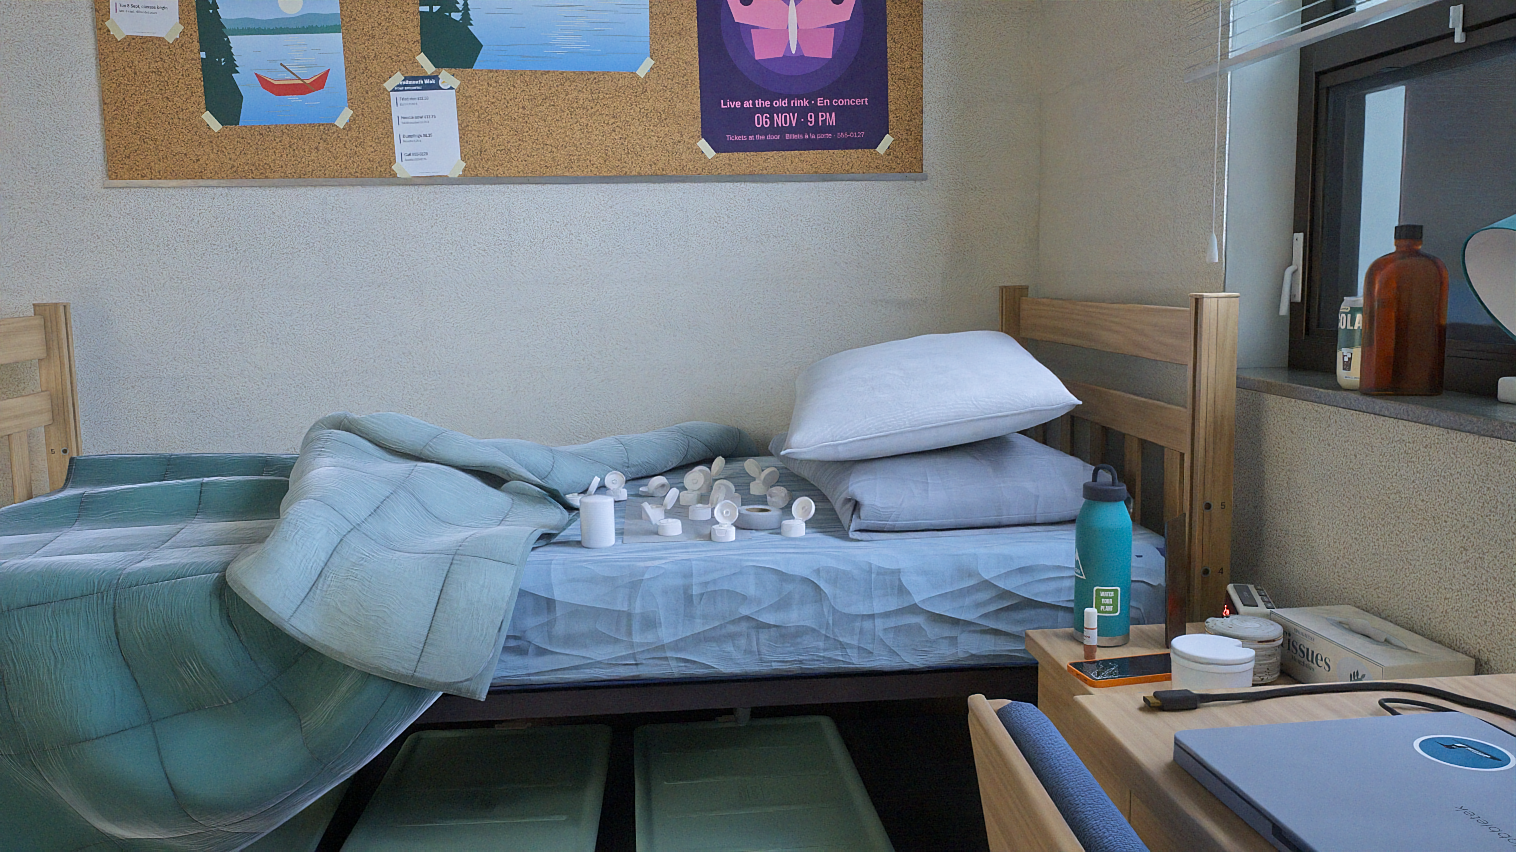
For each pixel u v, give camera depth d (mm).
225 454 2419
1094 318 2242
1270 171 1896
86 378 2624
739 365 2758
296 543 1643
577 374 2725
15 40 2528
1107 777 1426
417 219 2650
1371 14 1400
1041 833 612
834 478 2007
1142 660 1515
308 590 1630
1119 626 1591
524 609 1686
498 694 1722
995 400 1893
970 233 2772
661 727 2465
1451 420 1328
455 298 2678
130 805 1607
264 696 1641
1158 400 2160
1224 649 1366
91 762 1587
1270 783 717
